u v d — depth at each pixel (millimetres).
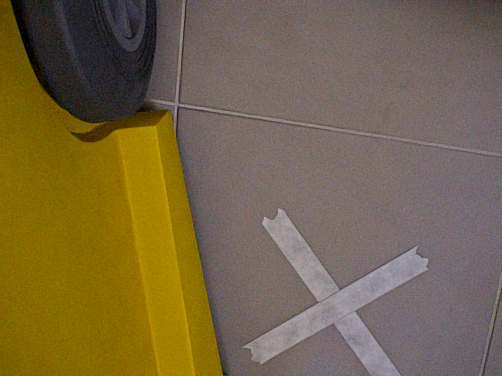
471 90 876
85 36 721
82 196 783
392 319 971
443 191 915
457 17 855
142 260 887
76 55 718
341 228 945
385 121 900
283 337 997
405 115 895
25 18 708
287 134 920
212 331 962
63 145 757
